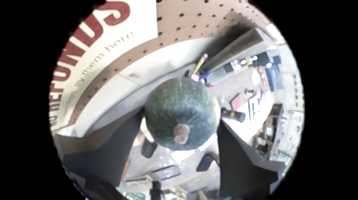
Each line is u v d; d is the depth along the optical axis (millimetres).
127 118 51
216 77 321
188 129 57
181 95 54
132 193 624
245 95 372
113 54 58
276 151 770
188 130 57
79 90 51
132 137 58
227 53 140
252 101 371
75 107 64
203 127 56
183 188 1496
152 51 103
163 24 56
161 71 269
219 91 348
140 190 362
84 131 249
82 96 68
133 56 90
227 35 111
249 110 387
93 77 61
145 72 208
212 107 56
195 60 313
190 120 56
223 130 64
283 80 452
